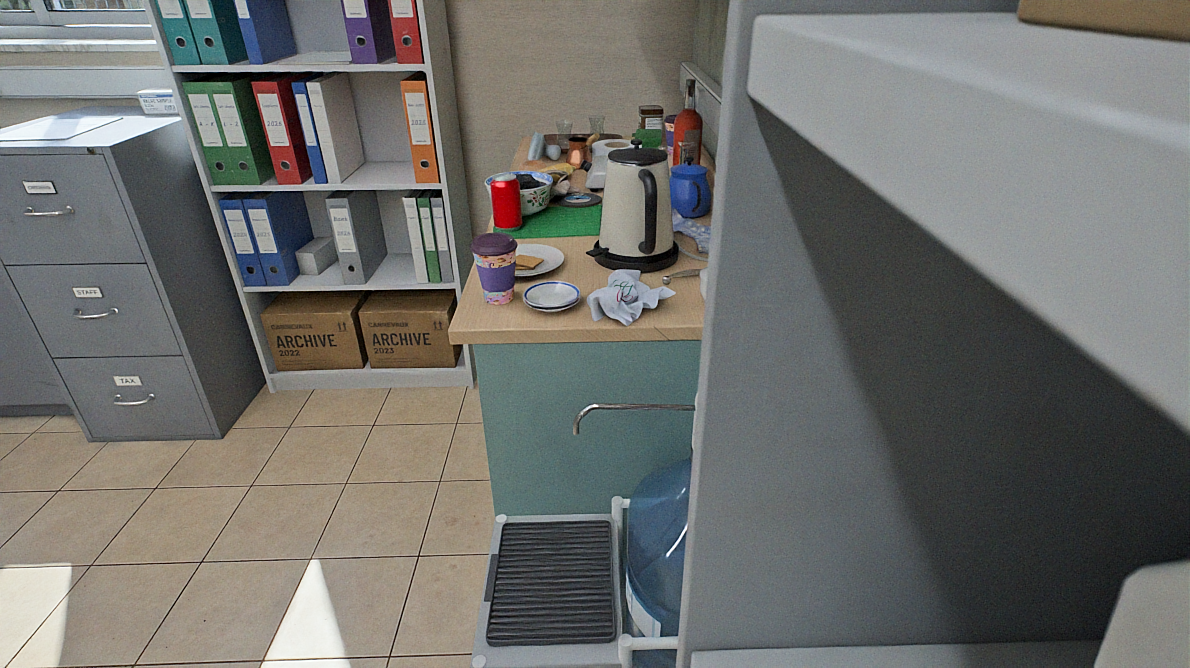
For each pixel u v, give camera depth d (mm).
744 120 215
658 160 1211
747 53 205
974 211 87
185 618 1620
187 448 2196
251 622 1608
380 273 2361
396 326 2372
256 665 1509
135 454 2170
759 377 268
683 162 1645
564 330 1087
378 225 2421
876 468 294
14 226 1838
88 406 2150
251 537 1849
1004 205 80
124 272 1916
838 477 297
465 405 2404
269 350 2445
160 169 1940
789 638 355
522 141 2274
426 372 2453
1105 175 65
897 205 109
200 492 2010
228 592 1686
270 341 2386
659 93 2292
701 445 285
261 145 2100
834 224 235
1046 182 73
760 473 294
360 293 2479
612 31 2188
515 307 1153
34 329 2002
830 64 137
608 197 1257
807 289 248
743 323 254
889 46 117
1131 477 302
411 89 1958
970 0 199
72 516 1926
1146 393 61
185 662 1518
